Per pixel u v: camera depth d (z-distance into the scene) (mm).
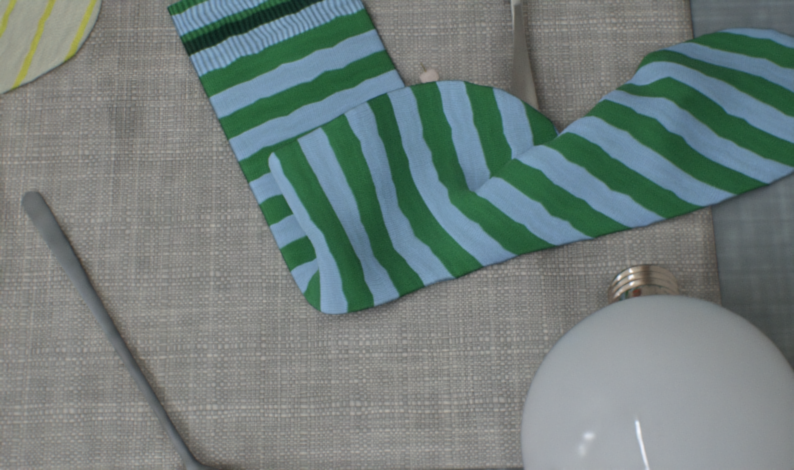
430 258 617
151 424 597
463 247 616
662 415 500
